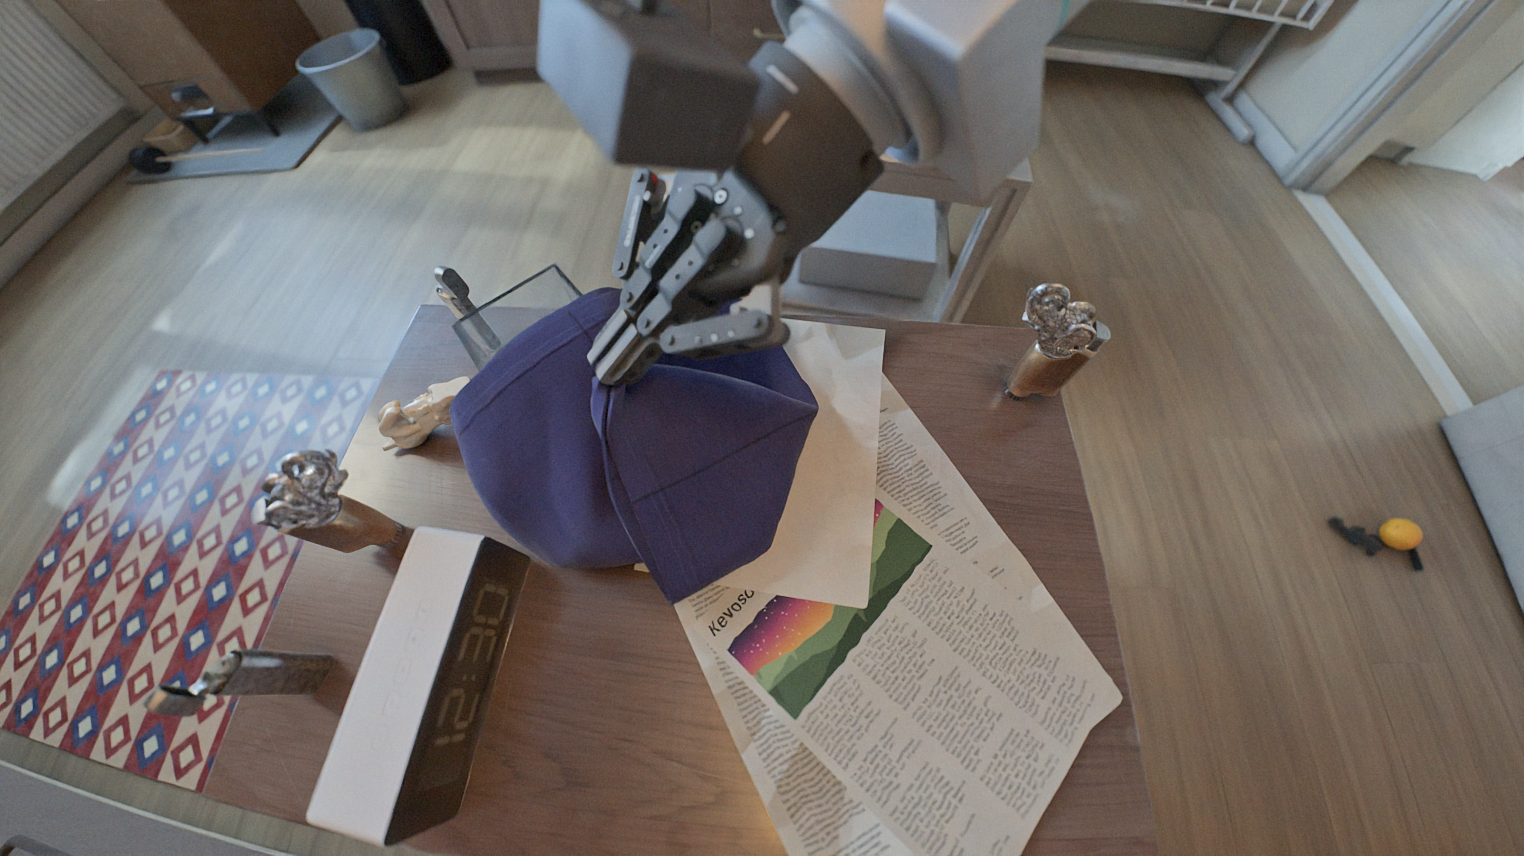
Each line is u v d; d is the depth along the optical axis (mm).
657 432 272
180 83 1375
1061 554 289
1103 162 1412
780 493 286
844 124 170
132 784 653
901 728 245
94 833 504
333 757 191
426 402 310
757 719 248
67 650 746
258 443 962
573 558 259
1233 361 1042
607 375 247
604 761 240
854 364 357
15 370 1090
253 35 1427
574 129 1513
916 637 266
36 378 1074
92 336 1141
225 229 1339
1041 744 238
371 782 187
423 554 236
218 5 1302
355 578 285
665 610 278
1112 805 224
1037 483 312
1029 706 248
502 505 256
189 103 1439
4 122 1167
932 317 913
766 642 267
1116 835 218
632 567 290
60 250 1342
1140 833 218
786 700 251
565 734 246
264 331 1126
